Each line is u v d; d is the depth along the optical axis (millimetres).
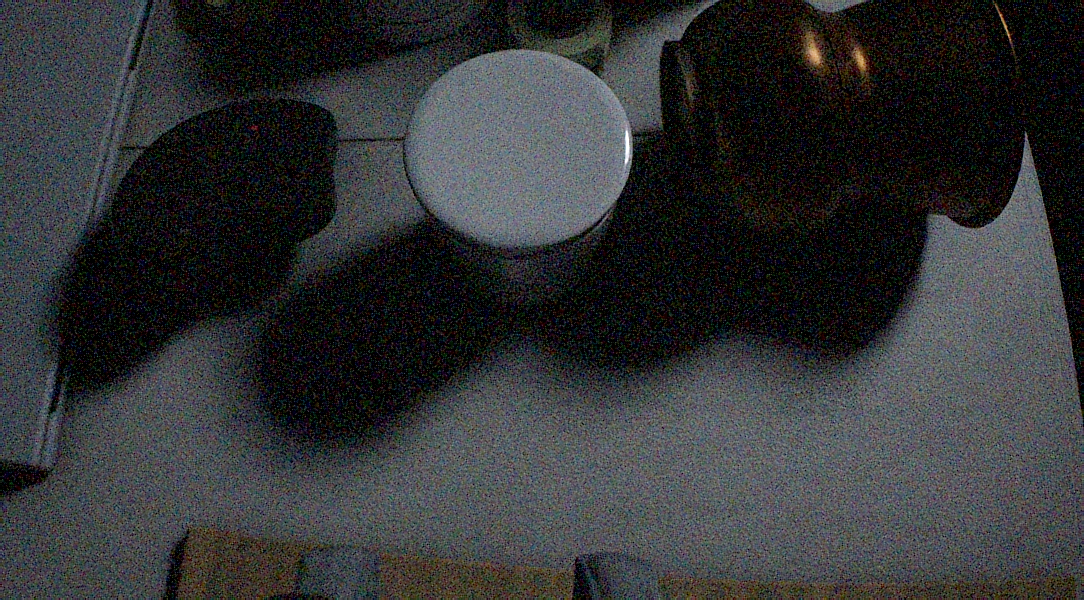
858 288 409
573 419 402
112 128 477
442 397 414
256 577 379
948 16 336
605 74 472
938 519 361
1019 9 1300
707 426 393
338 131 477
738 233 378
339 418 416
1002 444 369
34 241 450
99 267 463
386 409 415
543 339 419
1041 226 409
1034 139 1207
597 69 474
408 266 442
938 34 334
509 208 345
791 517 372
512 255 348
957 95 329
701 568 369
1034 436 367
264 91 494
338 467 406
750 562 367
